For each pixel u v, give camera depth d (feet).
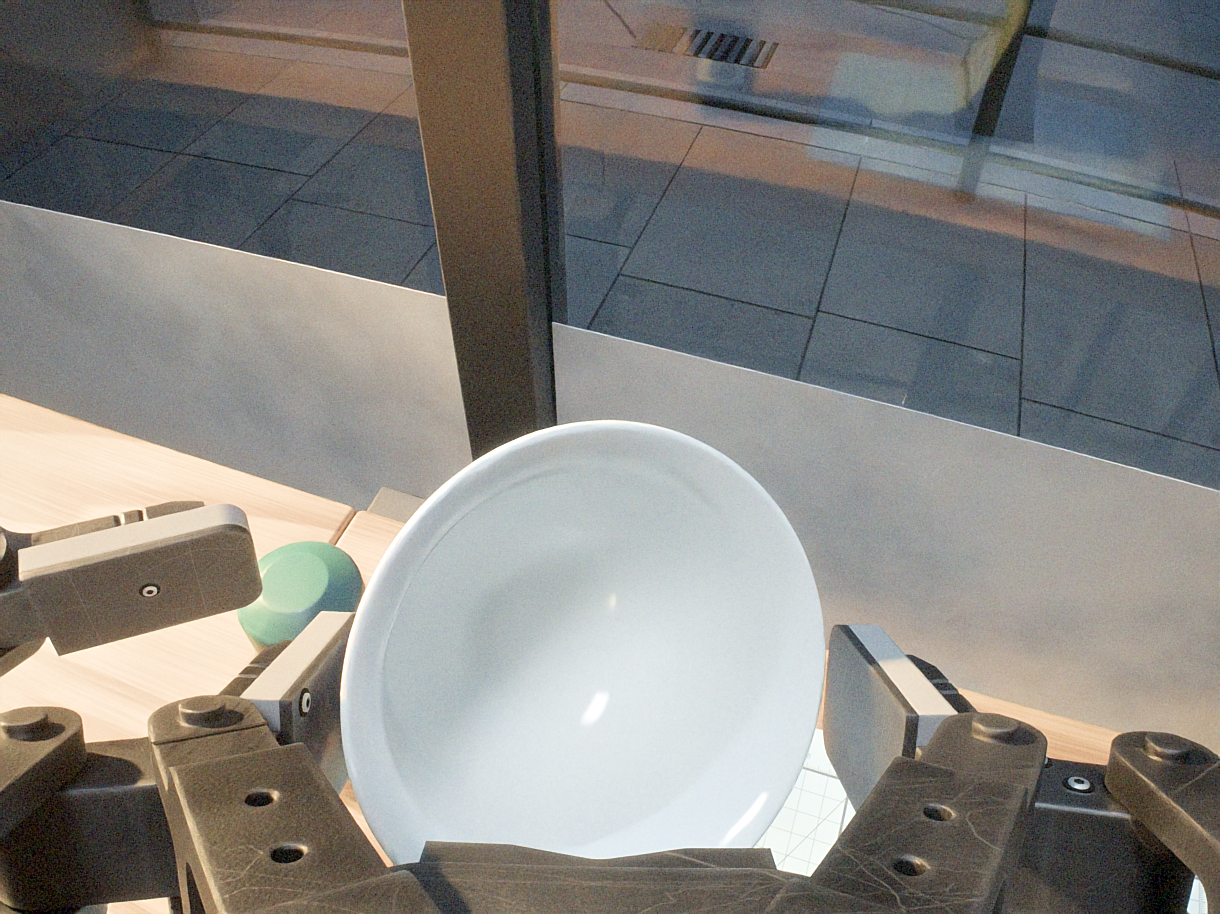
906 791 0.247
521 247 1.768
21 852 0.283
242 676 0.397
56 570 0.449
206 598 0.515
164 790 0.270
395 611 0.388
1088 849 0.294
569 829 0.480
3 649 0.474
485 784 0.499
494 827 0.463
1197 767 0.288
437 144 1.647
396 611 0.390
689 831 0.459
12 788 0.258
